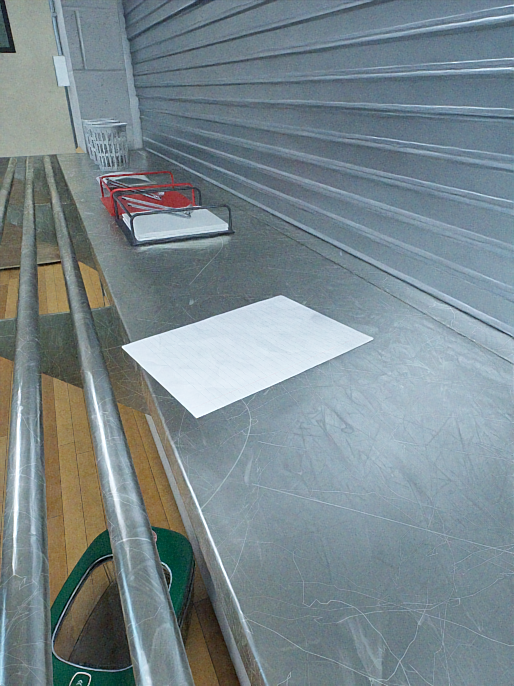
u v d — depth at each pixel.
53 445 1.691
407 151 0.563
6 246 3.270
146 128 1.917
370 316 0.525
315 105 0.713
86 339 0.486
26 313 0.545
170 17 1.295
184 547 1.097
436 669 0.207
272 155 0.911
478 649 0.215
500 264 0.480
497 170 0.460
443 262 0.548
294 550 0.262
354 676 0.205
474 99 0.460
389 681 0.203
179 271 0.663
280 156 0.878
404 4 0.519
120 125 1.436
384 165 0.614
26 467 0.322
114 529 0.280
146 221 0.852
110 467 0.322
